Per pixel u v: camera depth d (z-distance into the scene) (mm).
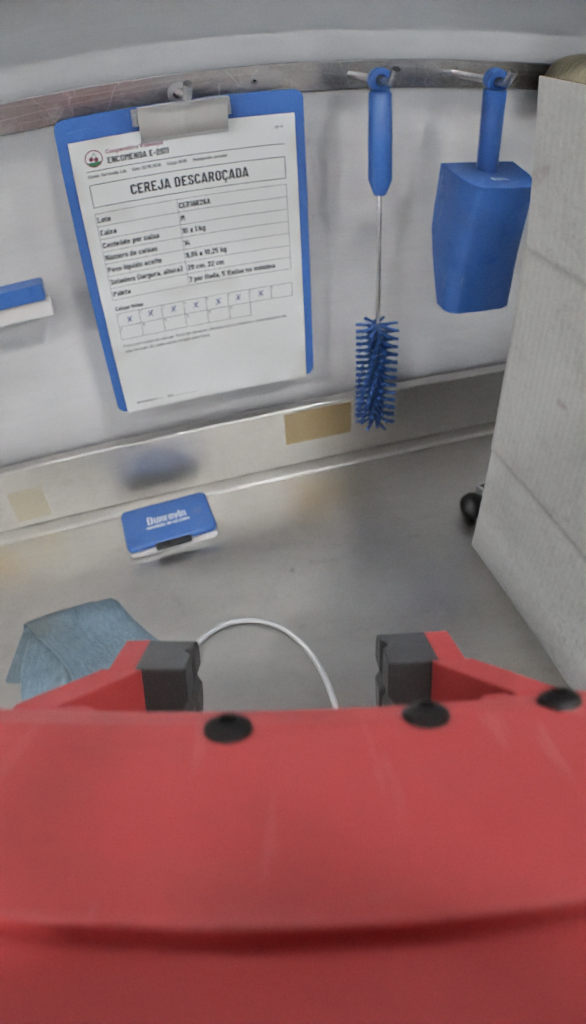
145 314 617
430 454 850
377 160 537
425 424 858
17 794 59
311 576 701
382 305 754
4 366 664
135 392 674
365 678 602
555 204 421
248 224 584
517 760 63
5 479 721
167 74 507
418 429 861
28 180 540
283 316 664
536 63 576
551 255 449
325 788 61
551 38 566
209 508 765
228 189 555
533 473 562
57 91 493
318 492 803
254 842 53
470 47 558
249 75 525
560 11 547
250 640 642
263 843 53
